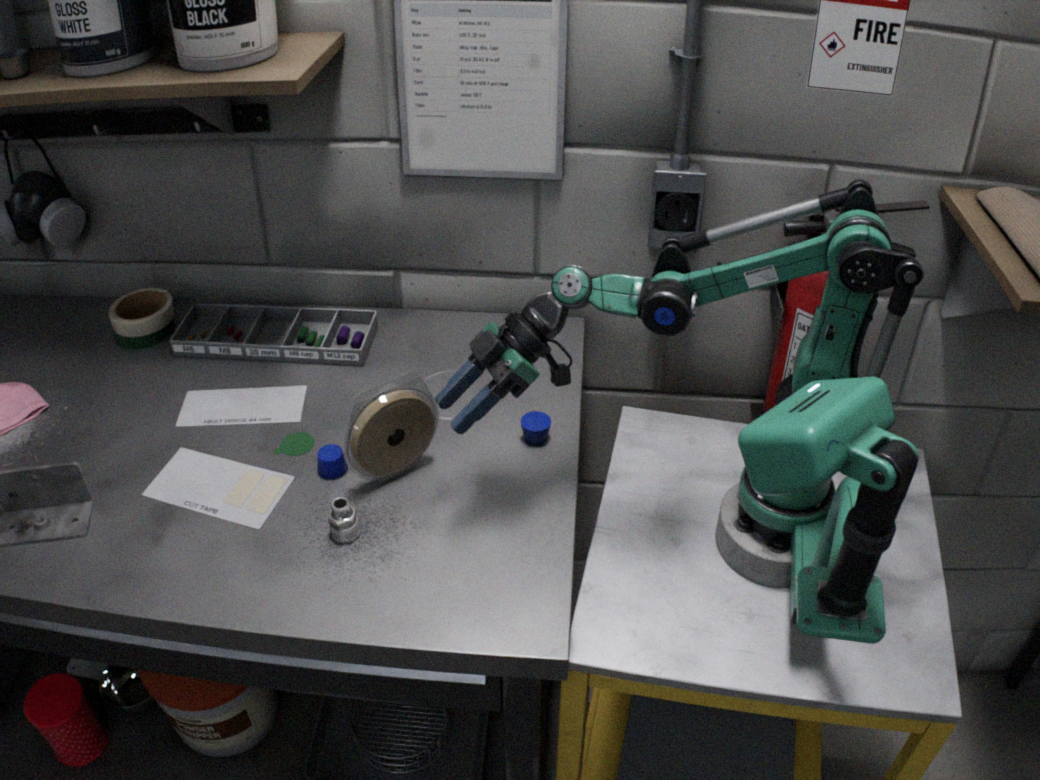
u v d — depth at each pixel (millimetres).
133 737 1434
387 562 917
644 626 937
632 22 1047
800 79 1075
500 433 1090
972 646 1765
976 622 1713
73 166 1196
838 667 891
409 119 1130
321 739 1461
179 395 1132
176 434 1069
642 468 1141
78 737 1341
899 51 1039
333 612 860
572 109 1121
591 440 1457
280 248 1266
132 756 1403
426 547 936
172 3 898
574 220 1217
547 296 891
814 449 500
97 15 904
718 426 1212
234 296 1322
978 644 1760
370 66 1096
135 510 959
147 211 1238
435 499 995
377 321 1263
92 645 935
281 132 1156
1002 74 1043
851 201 803
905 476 501
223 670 936
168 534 932
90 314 1288
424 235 1244
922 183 1146
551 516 979
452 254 1260
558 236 1233
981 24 1007
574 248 1243
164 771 1387
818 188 1164
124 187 1215
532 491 1010
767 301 1277
